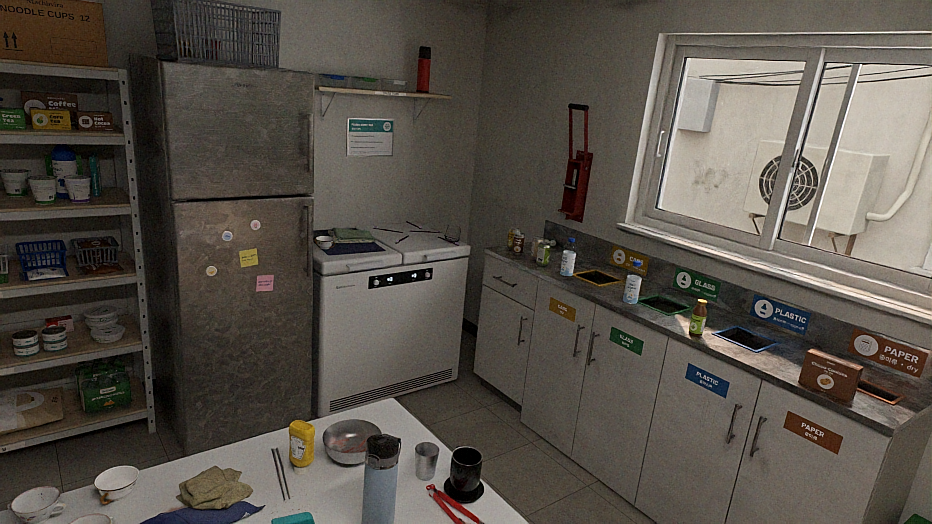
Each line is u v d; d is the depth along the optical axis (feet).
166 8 8.005
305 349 9.767
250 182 8.434
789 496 7.156
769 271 8.416
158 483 5.198
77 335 9.295
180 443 9.376
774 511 7.325
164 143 7.841
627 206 10.412
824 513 6.863
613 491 9.404
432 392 11.764
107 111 8.538
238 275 8.728
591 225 11.113
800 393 6.869
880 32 7.295
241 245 8.623
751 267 8.613
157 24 8.487
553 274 10.030
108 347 9.027
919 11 6.924
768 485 7.344
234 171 8.260
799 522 7.101
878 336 7.554
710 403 7.832
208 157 8.007
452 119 12.994
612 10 10.208
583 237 11.234
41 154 8.882
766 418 7.252
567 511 8.871
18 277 8.405
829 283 7.993
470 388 12.045
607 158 10.640
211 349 8.819
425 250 10.716
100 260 9.143
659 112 9.963
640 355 8.635
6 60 7.392
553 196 11.809
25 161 8.797
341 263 9.725
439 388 11.936
